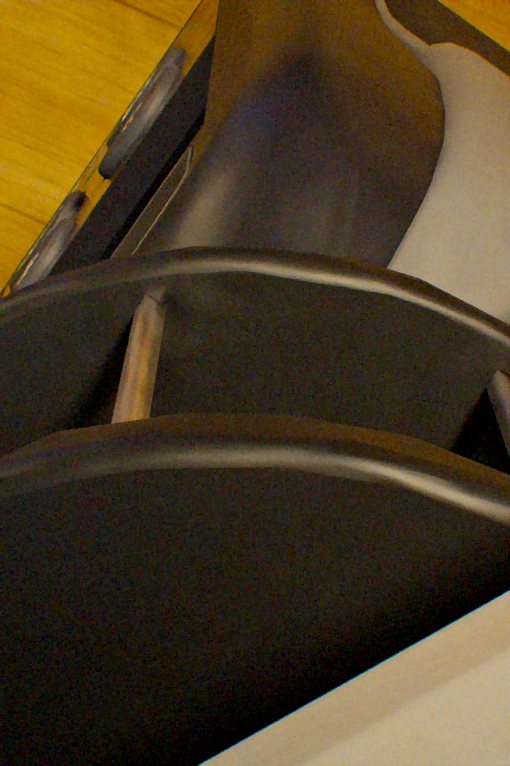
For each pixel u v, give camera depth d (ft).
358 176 0.400
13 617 0.260
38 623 0.260
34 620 0.260
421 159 0.411
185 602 0.259
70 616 0.259
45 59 1.024
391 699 0.182
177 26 0.988
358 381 0.346
